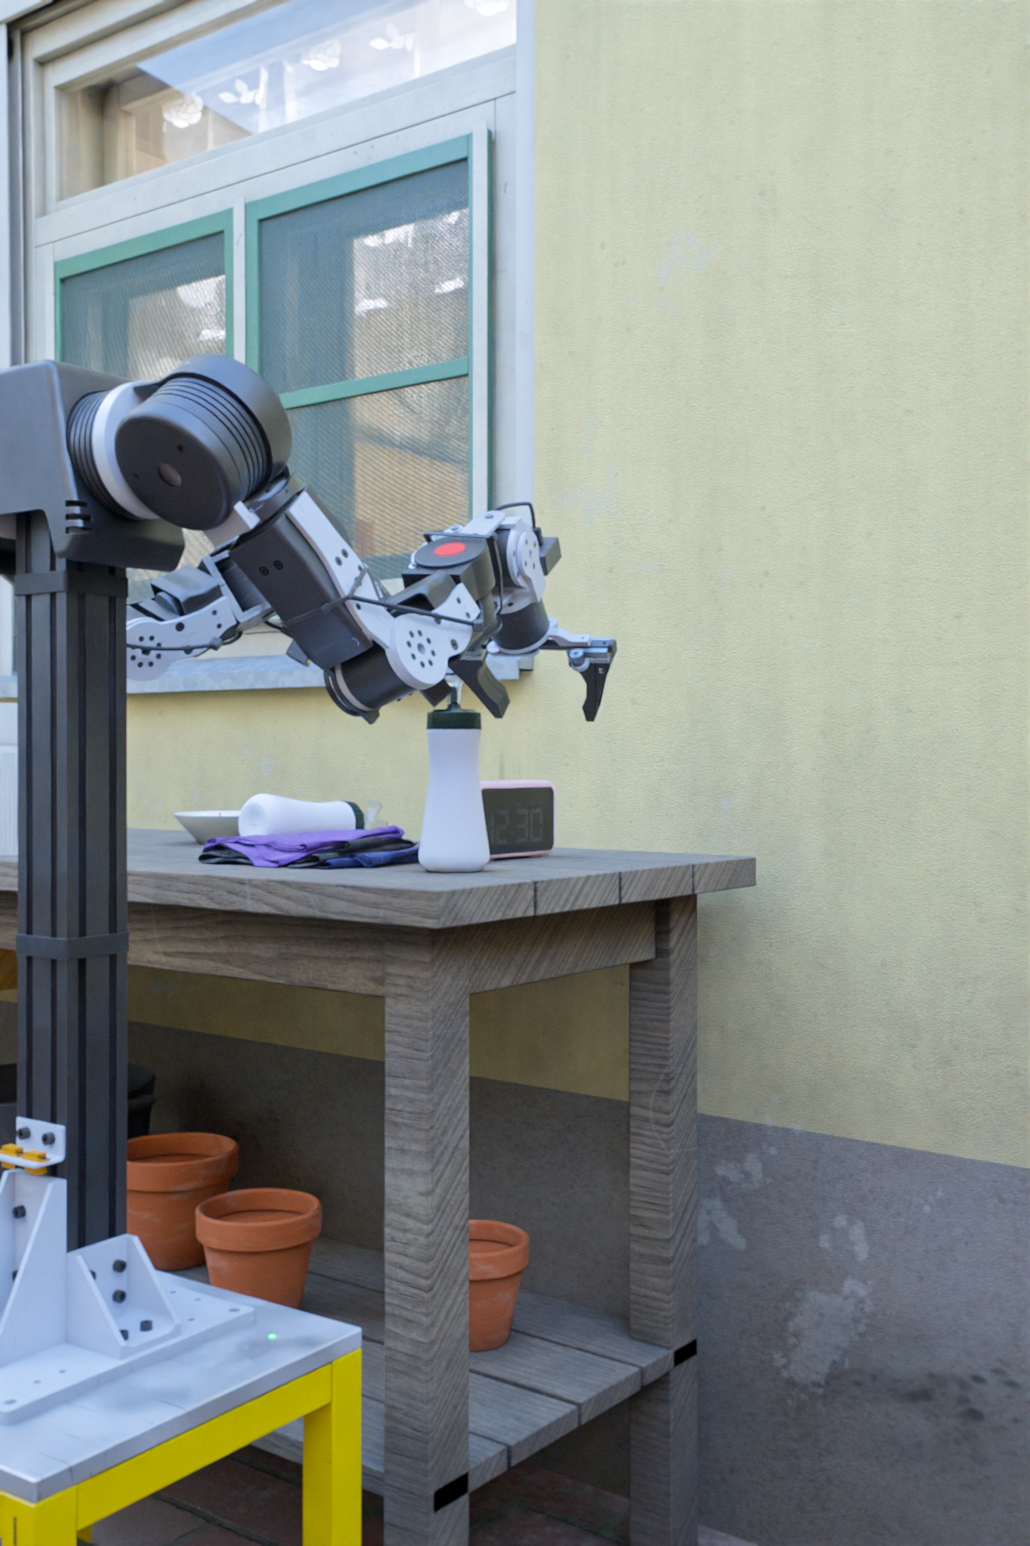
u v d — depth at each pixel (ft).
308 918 5.061
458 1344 4.776
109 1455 3.448
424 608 4.118
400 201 7.478
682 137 6.229
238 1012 7.857
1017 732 5.423
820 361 5.869
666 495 6.287
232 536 3.777
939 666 5.593
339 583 3.829
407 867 5.326
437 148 7.160
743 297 6.066
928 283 5.609
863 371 5.763
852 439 5.791
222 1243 5.895
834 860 5.849
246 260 7.939
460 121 7.141
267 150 7.910
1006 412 5.440
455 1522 4.772
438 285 7.190
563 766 6.611
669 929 5.760
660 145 6.292
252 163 7.978
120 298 8.588
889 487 5.704
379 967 4.872
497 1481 6.594
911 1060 5.671
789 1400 5.987
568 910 4.943
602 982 6.498
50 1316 3.923
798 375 5.925
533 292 6.715
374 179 7.400
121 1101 4.099
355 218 7.510
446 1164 4.723
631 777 6.401
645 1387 5.841
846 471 5.807
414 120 7.309
